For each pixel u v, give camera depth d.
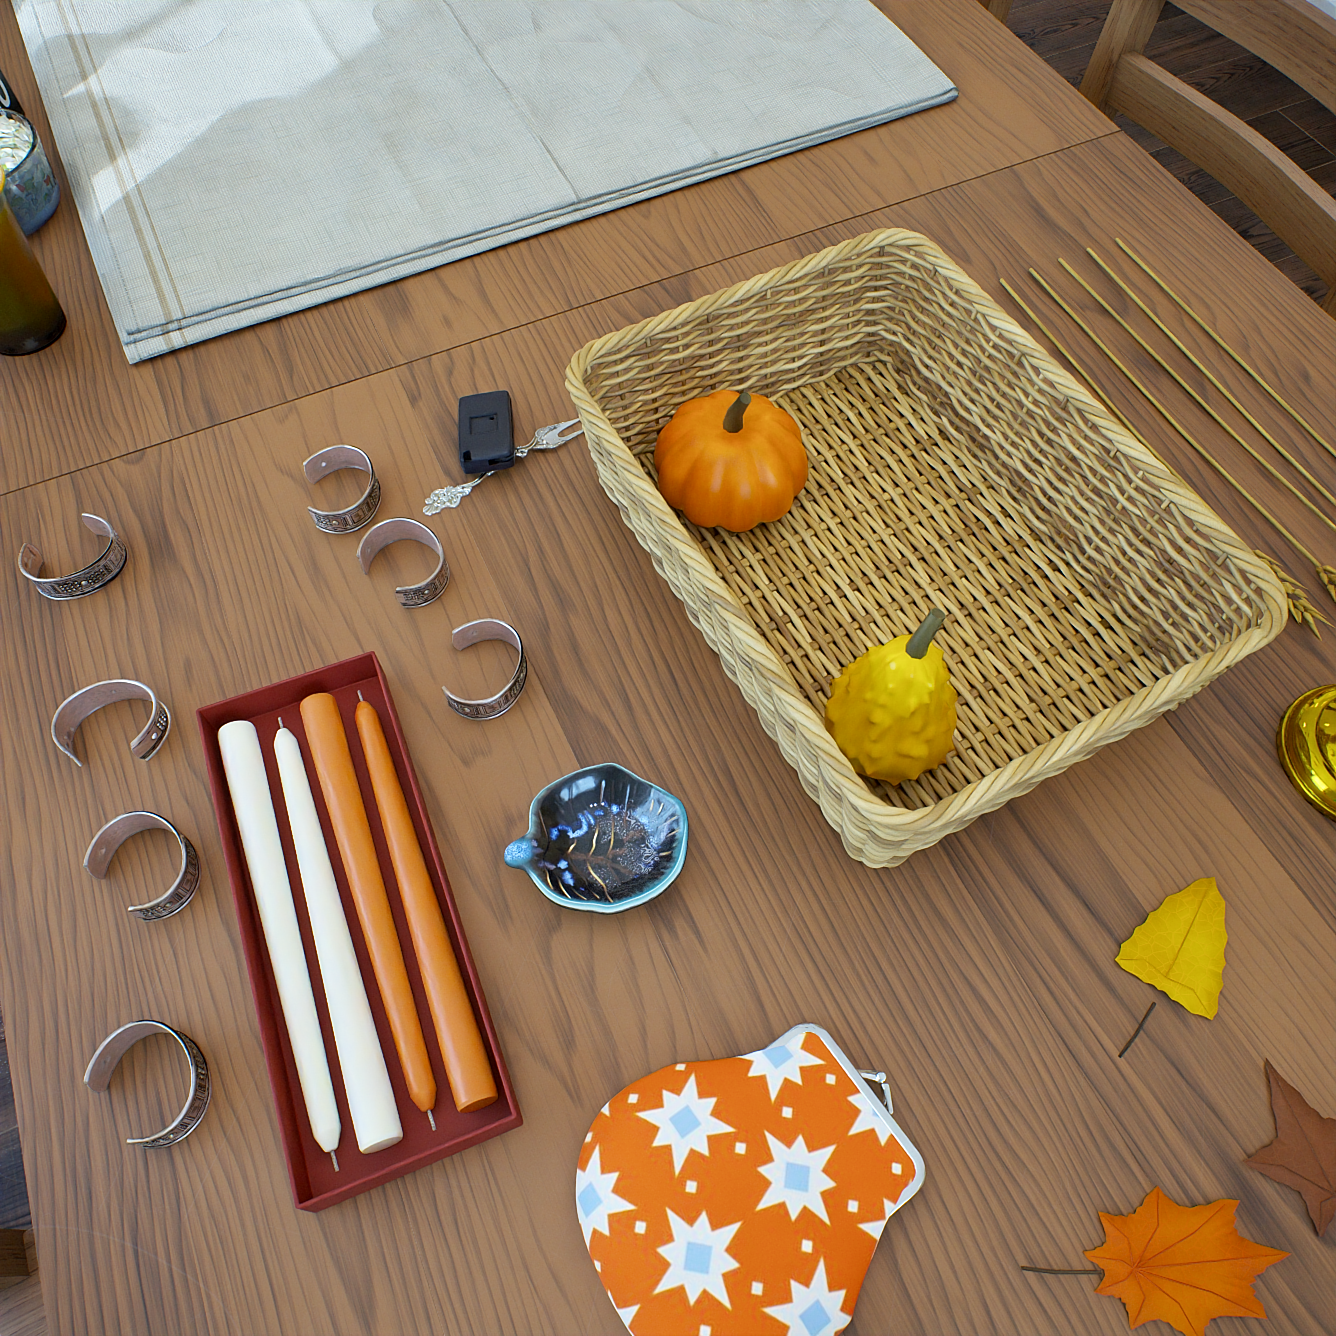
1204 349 0.825
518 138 0.952
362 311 0.858
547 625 0.705
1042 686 0.670
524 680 0.682
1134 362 0.819
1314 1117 0.547
